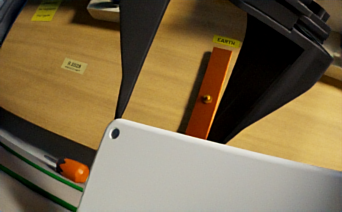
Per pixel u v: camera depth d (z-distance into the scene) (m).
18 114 0.484
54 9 0.557
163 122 0.442
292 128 0.412
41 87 0.495
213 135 0.150
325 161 0.387
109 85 0.475
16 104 0.492
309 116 0.413
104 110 0.461
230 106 0.146
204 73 0.459
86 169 0.389
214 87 0.434
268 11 0.097
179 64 0.470
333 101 0.415
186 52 0.475
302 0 0.105
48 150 0.532
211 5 0.501
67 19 0.540
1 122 0.572
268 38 0.137
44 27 0.544
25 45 0.538
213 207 0.090
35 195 0.205
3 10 0.612
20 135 0.552
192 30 0.488
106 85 0.475
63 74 0.496
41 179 0.286
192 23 0.493
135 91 0.464
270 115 0.423
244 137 0.418
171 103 0.450
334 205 0.072
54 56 0.513
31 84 0.501
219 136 0.143
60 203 0.212
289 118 0.417
